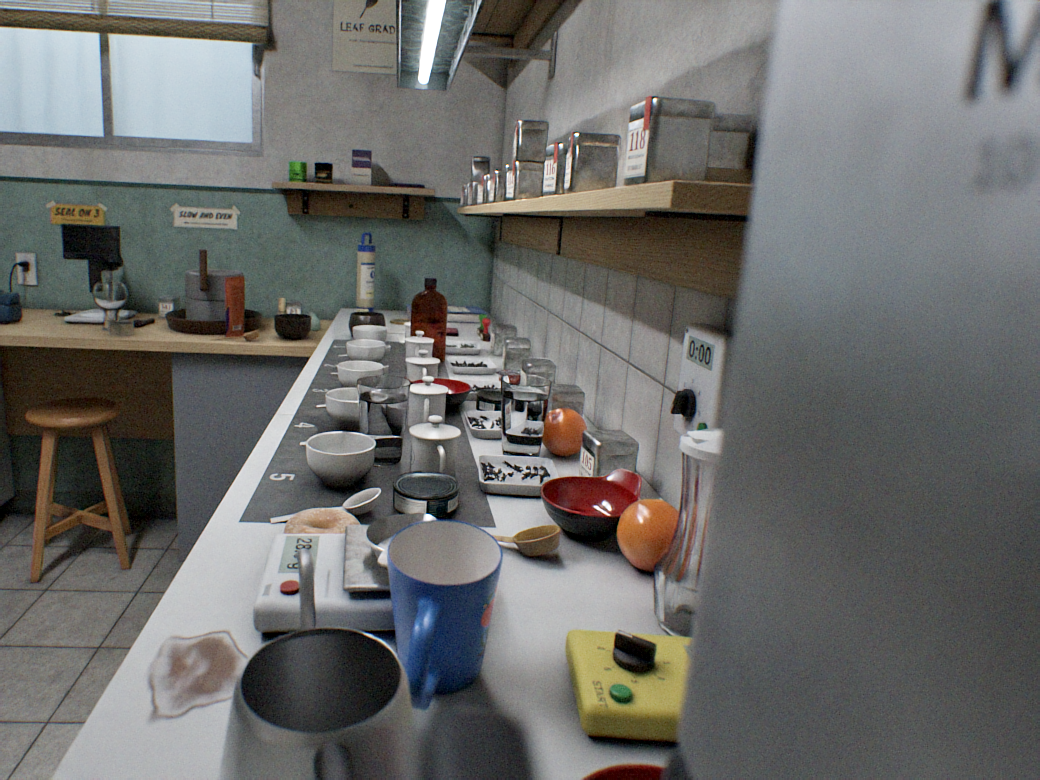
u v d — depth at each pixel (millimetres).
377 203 2573
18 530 2611
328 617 581
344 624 584
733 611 173
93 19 2346
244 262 2602
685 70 925
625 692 485
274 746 323
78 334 2130
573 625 625
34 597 2175
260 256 2601
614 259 1153
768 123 165
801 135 151
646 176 632
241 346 2116
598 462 910
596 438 922
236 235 2580
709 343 742
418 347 1620
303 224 2587
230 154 2578
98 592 2225
